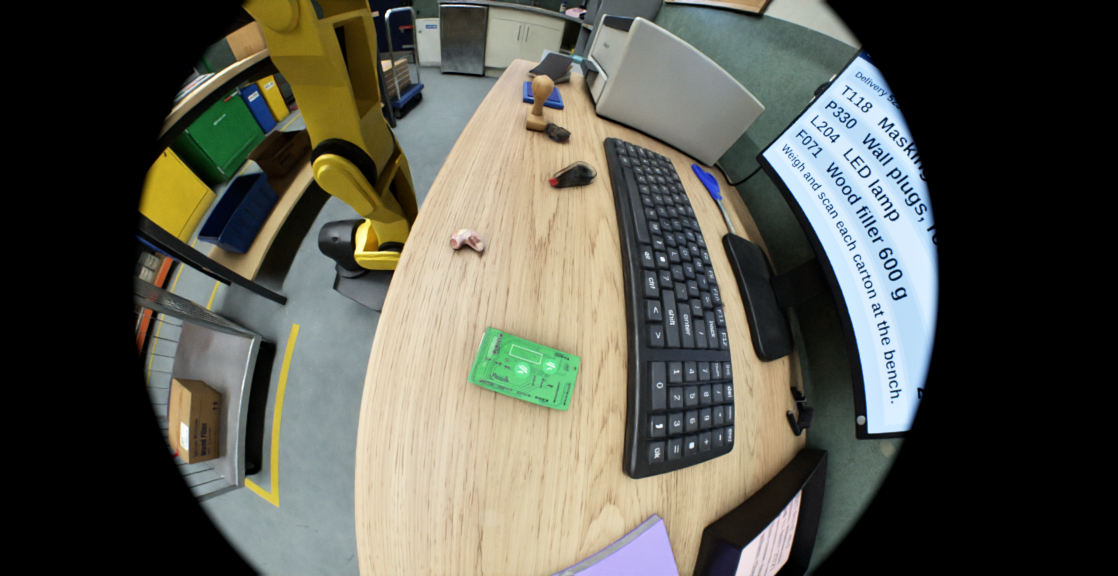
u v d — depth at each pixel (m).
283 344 0.588
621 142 0.279
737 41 0.278
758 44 0.221
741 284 0.234
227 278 0.344
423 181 1.092
